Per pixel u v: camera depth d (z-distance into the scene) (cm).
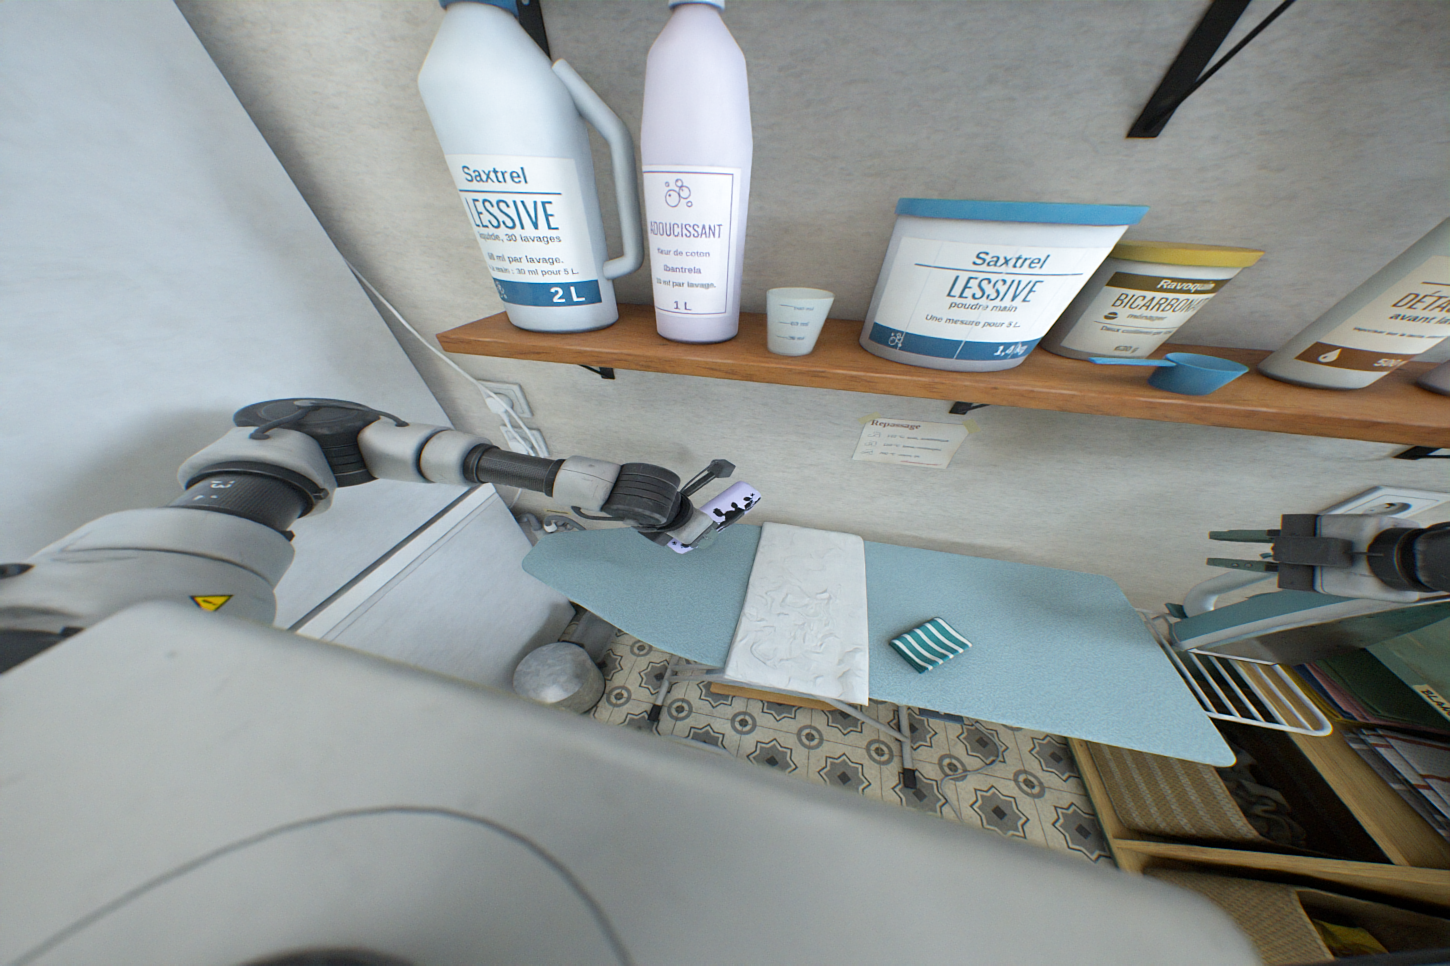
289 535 28.0
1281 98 31.1
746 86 27.5
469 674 98.9
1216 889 77.4
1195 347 44.4
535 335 41.6
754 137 38.7
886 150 37.7
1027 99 33.6
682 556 74.3
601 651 140.7
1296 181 34.3
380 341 59.6
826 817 8.5
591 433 77.0
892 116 35.8
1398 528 33.5
